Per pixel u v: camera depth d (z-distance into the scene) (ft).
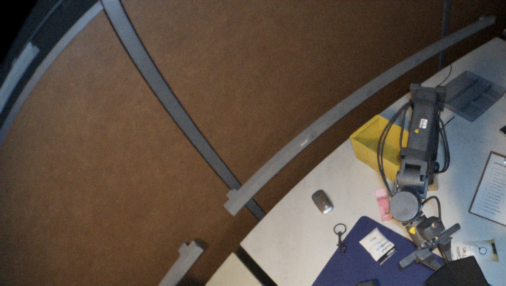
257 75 2.214
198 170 2.302
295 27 2.150
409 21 3.306
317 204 3.338
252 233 3.229
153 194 1.947
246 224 3.394
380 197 3.209
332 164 3.616
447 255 2.282
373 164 3.485
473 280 2.257
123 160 1.477
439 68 4.722
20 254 0.670
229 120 2.285
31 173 0.615
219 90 1.971
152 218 2.060
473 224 3.434
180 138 1.912
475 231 3.406
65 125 0.786
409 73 4.200
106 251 1.668
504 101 4.228
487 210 3.493
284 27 2.054
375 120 3.437
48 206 0.893
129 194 1.691
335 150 3.698
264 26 1.878
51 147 0.736
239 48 1.842
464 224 3.427
